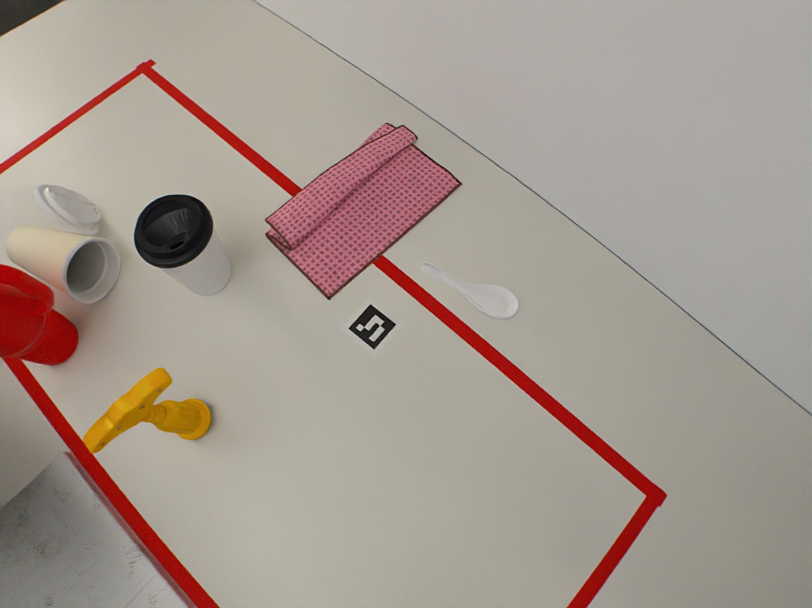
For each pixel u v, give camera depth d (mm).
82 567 488
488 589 507
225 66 754
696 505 540
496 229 658
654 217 549
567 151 575
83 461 540
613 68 445
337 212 657
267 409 568
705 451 562
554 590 507
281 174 680
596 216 623
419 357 595
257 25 789
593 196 600
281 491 537
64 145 695
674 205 514
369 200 665
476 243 649
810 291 460
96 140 699
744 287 520
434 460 554
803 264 445
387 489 541
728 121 401
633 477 550
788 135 373
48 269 545
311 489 539
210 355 589
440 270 600
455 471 550
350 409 571
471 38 545
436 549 521
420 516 532
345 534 524
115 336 593
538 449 560
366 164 665
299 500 535
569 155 577
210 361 586
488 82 582
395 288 624
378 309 614
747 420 576
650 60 412
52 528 500
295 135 705
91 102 725
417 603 501
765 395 587
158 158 688
